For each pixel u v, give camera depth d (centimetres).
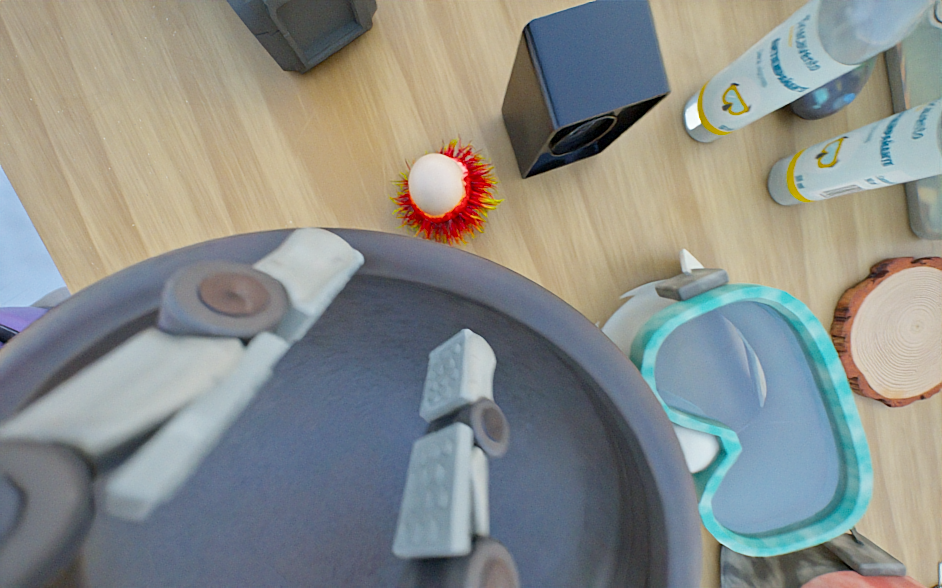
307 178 15.3
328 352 13.0
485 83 15.6
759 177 17.6
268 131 14.9
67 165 14.2
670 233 17.5
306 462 14.8
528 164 14.3
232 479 13.0
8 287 25.0
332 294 5.5
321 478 15.2
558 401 12.3
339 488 15.5
